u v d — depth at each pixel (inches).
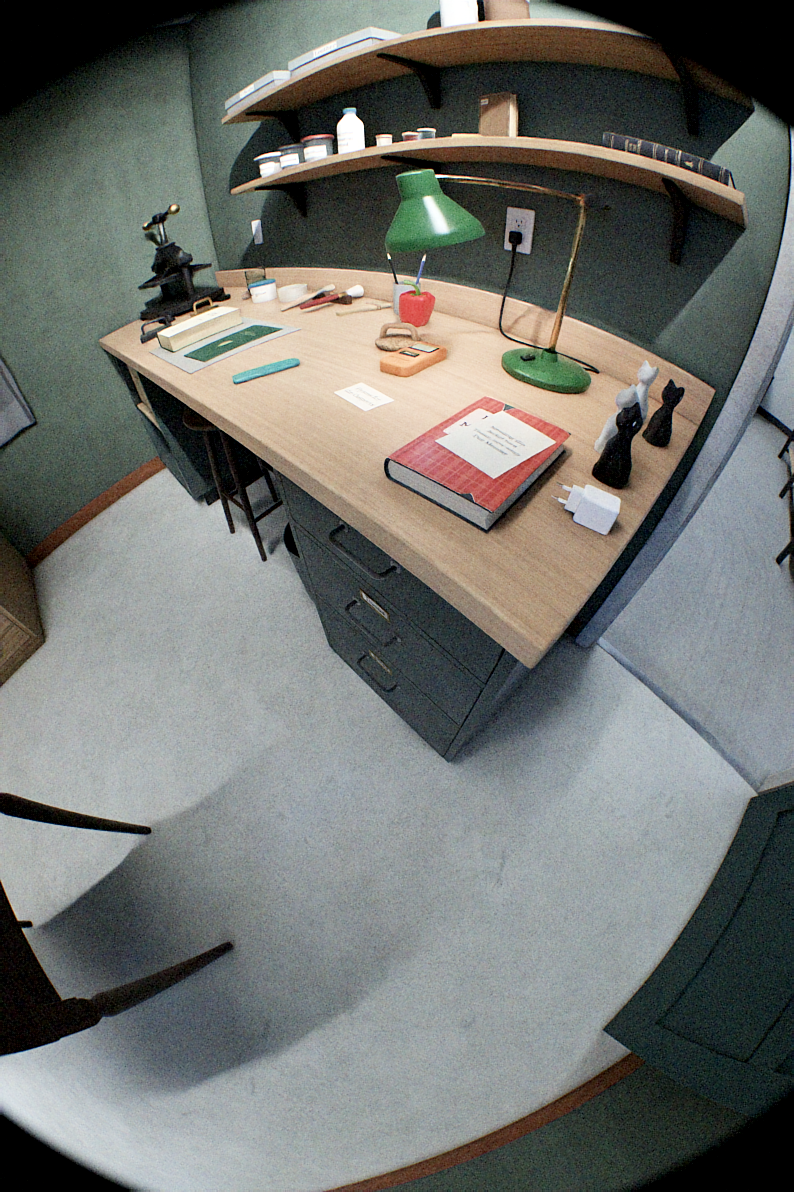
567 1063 20.03
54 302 34.91
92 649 52.78
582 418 20.55
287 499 26.86
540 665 49.85
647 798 38.94
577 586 13.75
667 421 17.74
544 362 22.56
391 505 16.18
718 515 66.37
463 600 14.47
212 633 53.92
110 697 48.38
